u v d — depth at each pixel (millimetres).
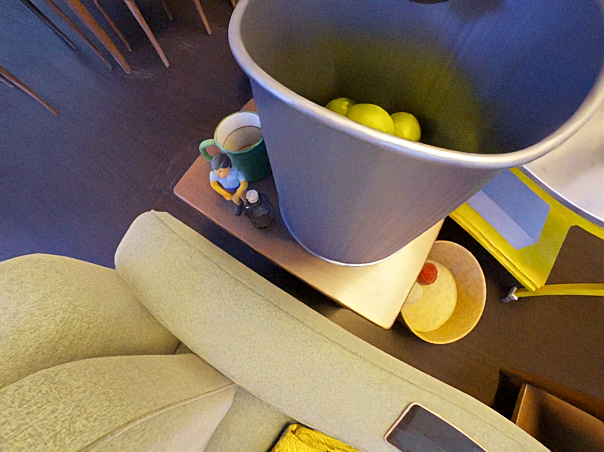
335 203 205
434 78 282
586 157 465
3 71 1061
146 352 406
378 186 157
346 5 225
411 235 261
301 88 326
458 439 275
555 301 888
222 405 353
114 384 185
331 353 331
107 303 279
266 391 317
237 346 330
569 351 830
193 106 1199
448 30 220
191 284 355
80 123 1223
